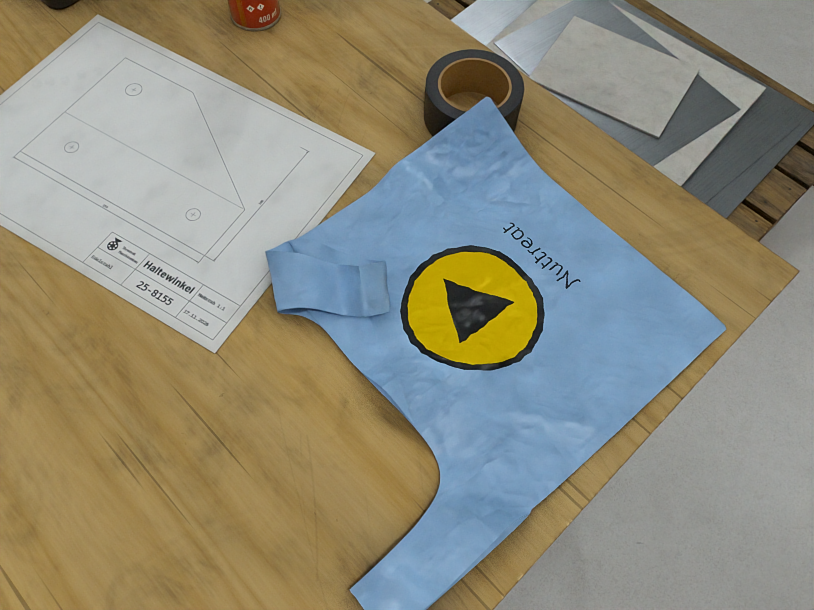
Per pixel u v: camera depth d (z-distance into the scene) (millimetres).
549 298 703
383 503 612
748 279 726
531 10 2090
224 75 843
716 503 1592
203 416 646
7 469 620
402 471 626
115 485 615
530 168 778
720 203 1798
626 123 1885
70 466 622
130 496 611
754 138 1896
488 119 749
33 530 597
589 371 671
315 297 677
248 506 609
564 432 639
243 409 649
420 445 637
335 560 590
